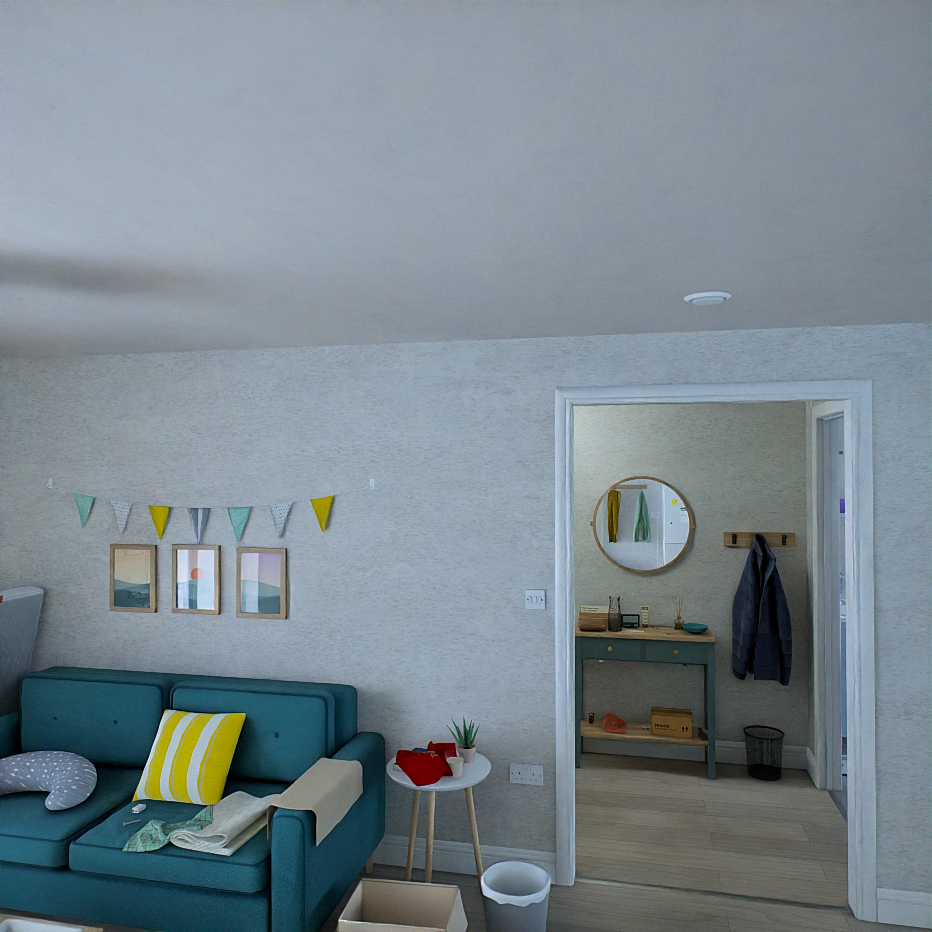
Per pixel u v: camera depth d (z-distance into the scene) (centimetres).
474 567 331.7
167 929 265.9
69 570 376.2
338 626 345.0
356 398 344.8
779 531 450.1
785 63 106.6
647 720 464.9
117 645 369.7
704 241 189.6
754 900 308.0
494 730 328.7
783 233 183.2
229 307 265.8
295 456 350.8
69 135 129.2
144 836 273.0
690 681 459.8
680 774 436.1
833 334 301.5
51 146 133.6
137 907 268.6
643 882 322.0
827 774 413.6
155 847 264.5
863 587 296.3
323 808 261.9
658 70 108.4
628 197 158.9
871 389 296.9
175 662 362.7
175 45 101.9
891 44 101.8
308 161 140.2
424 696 335.7
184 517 362.8
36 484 381.1
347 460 345.3
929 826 291.4
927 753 292.0
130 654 368.1
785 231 181.7
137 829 279.3
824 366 302.0
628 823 375.7
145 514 367.4
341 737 325.9
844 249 196.6
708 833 365.3
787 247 194.8
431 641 335.4
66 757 311.3
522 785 325.7
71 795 291.6
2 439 385.9
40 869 278.9
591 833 365.4
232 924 260.5
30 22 96.6
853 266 213.0
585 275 222.6
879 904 293.5
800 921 294.0
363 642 342.3
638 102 117.8
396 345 341.0
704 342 312.1
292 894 253.8
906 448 295.1
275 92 114.6
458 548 333.4
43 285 233.9
